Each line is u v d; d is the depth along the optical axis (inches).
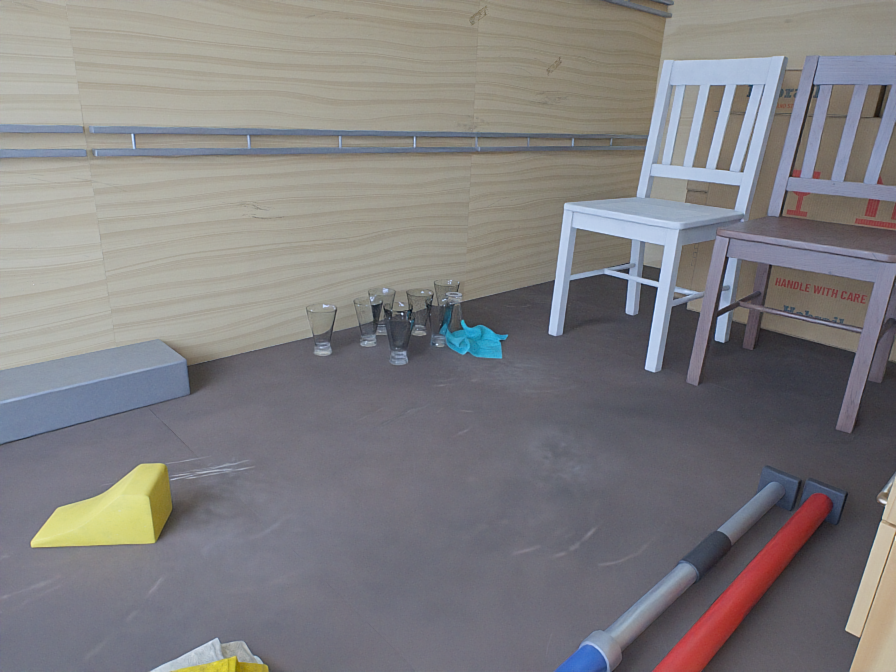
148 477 42.41
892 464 56.11
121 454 52.37
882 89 80.68
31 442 53.58
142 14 58.13
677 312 98.37
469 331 82.07
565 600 38.62
